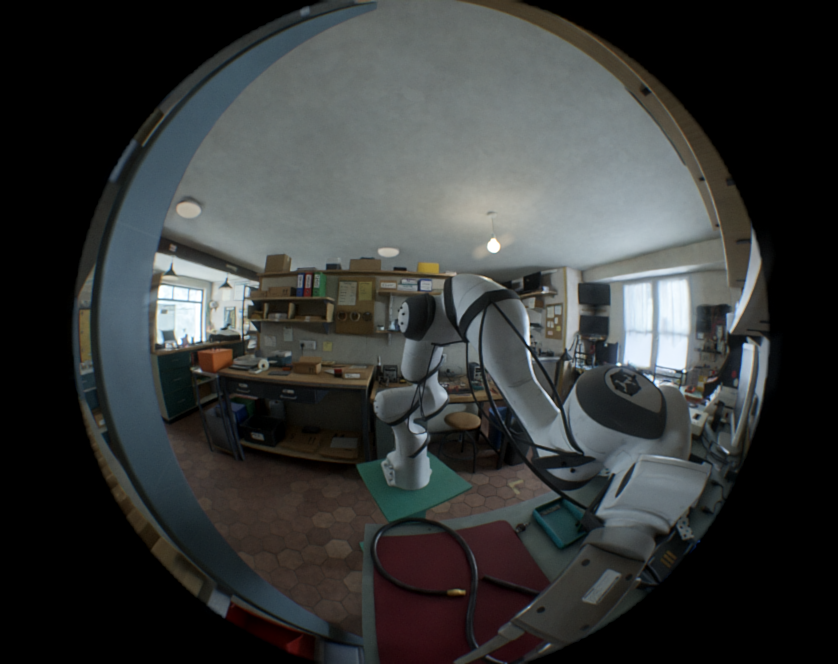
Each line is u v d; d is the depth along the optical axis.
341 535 0.843
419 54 0.279
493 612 0.092
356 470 1.581
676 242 0.941
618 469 0.107
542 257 2.638
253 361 1.559
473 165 1.049
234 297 3.930
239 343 2.960
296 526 0.811
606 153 0.564
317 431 1.817
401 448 0.644
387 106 0.590
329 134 0.733
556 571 0.142
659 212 0.748
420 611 0.111
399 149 0.932
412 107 0.604
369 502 1.204
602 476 0.366
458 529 0.307
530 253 2.563
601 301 2.573
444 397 0.683
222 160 0.600
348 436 1.811
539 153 0.801
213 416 1.220
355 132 0.755
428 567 0.211
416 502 0.562
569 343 2.807
